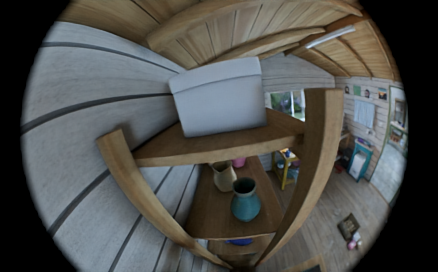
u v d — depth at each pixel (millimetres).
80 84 78
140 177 162
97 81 114
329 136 79
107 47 116
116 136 129
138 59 234
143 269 74
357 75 714
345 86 1200
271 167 2374
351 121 1234
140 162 162
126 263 56
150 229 167
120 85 176
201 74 166
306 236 728
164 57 383
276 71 1712
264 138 139
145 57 259
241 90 170
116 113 167
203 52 550
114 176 130
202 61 683
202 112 191
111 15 68
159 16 164
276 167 2168
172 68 458
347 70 867
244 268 642
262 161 2338
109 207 103
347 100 1254
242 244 379
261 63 1700
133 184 141
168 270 125
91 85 102
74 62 52
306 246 584
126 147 147
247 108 178
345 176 1150
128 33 155
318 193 108
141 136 237
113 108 159
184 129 206
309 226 845
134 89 222
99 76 117
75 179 60
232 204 283
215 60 757
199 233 271
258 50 985
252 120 183
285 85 1776
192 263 233
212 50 576
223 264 429
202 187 497
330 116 73
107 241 59
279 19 364
